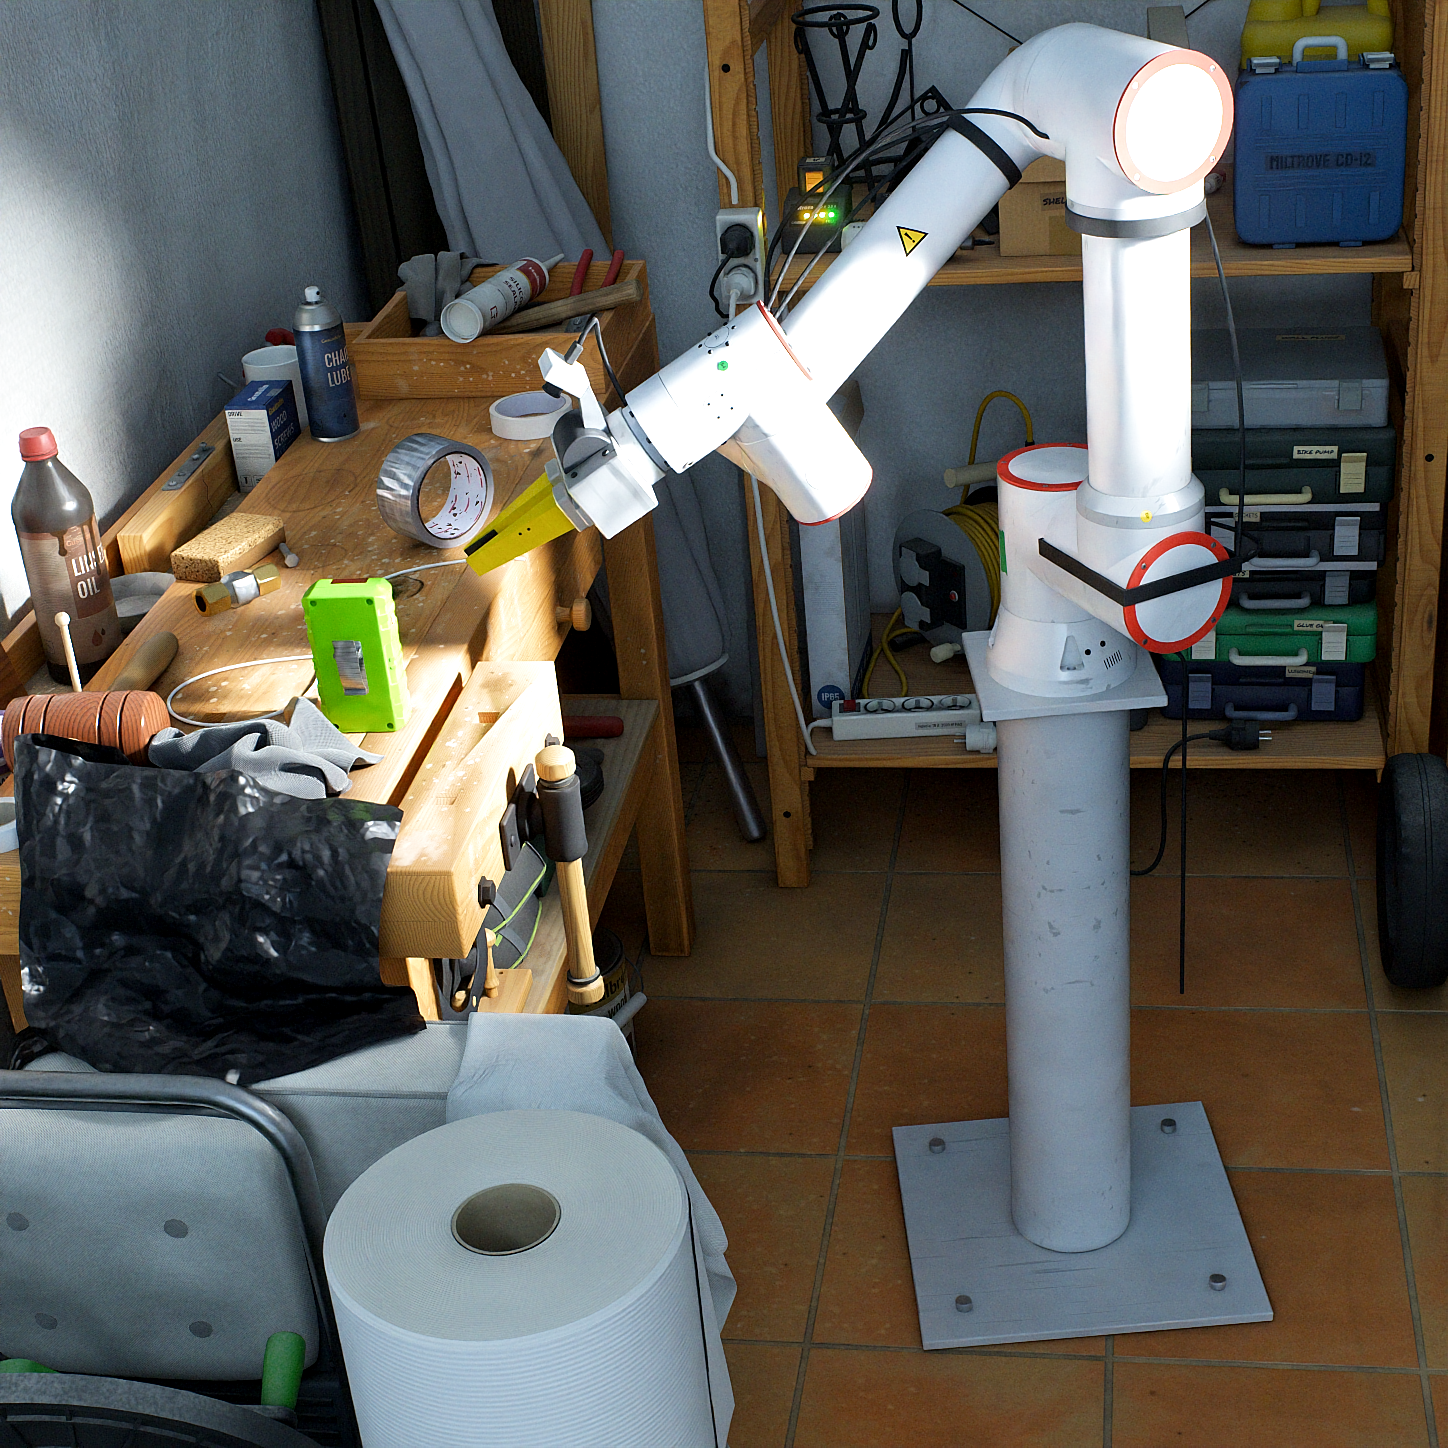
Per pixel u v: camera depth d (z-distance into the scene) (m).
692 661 3.373
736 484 3.643
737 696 3.820
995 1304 2.547
